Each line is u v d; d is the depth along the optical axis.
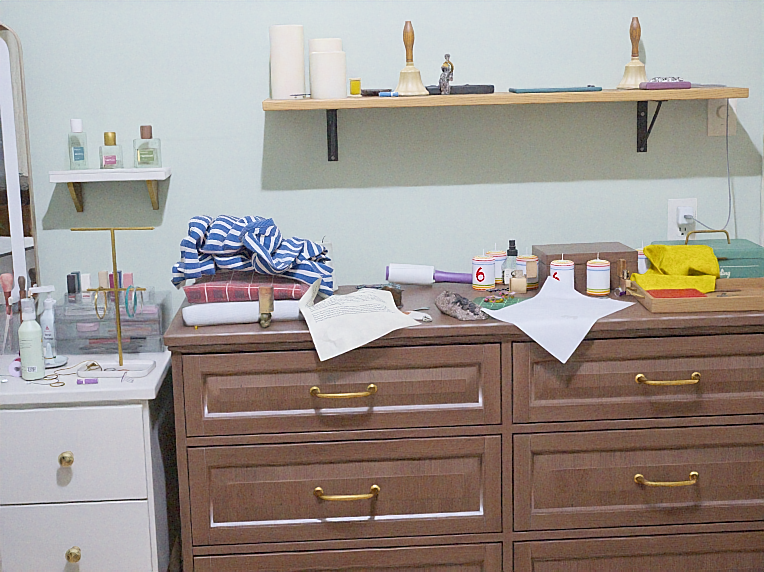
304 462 2.435
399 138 2.807
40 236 2.802
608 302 2.554
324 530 2.458
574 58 2.796
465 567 2.497
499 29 2.775
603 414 2.447
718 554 2.524
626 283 2.617
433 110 2.800
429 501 2.462
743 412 2.463
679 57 2.809
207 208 2.812
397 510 2.466
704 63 2.815
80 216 2.799
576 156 2.838
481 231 2.858
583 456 2.467
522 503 2.471
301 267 2.541
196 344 2.358
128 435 2.405
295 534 2.456
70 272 2.821
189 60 2.749
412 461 2.450
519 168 2.835
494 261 2.716
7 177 2.709
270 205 2.819
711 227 2.887
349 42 2.761
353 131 2.798
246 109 2.776
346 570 2.485
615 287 2.695
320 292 2.564
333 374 2.407
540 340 2.381
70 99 2.750
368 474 2.445
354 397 2.367
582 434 2.452
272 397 2.403
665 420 2.458
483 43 2.778
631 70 2.717
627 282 2.617
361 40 2.762
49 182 2.781
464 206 2.845
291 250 2.534
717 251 2.679
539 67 2.796
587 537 2.506
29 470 2.407
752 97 2.836
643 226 2.877
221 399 2.398
